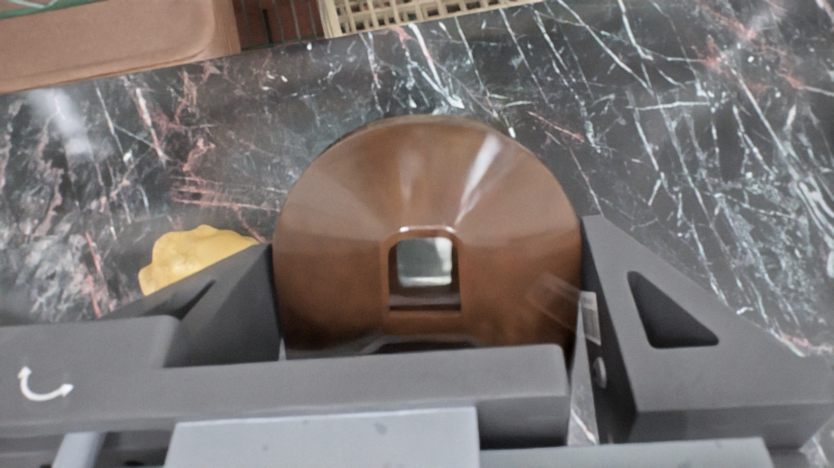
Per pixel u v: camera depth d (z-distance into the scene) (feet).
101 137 1.175
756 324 1.077
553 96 1.241
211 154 1.169
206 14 2.427
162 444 0.274
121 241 1.099
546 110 1.228
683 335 0.357
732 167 1.192
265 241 1.107
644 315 0.385
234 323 0.353
